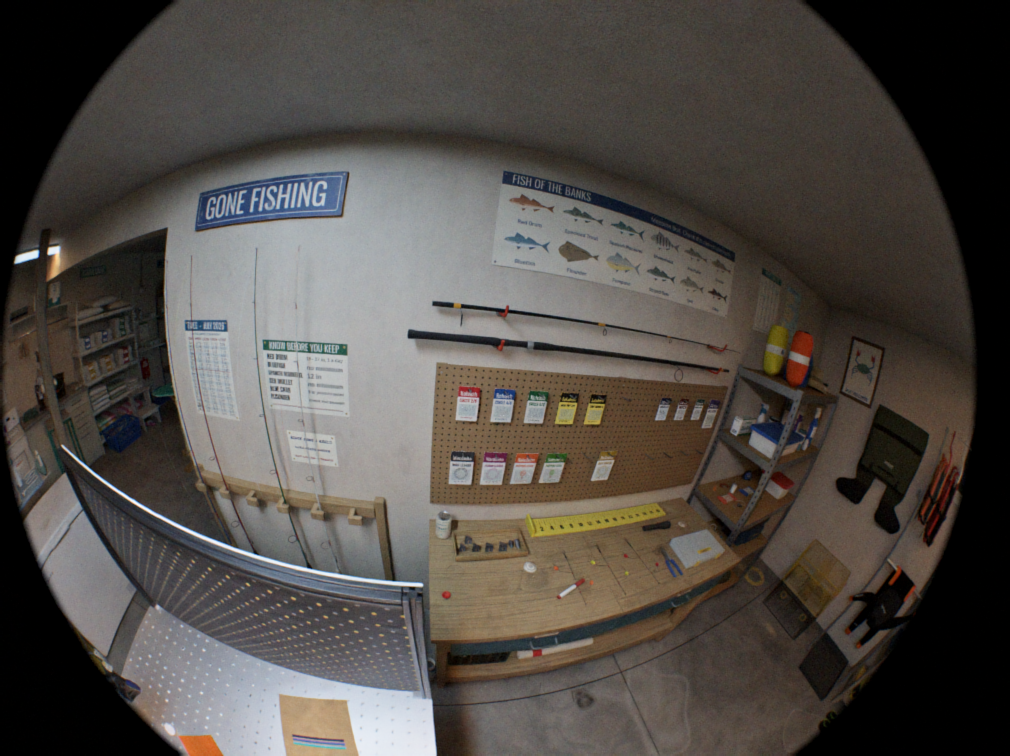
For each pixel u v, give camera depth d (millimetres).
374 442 1099
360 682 540
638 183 930
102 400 1448
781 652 700
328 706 435
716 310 1148
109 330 1559
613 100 470
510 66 414
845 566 747
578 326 1076
